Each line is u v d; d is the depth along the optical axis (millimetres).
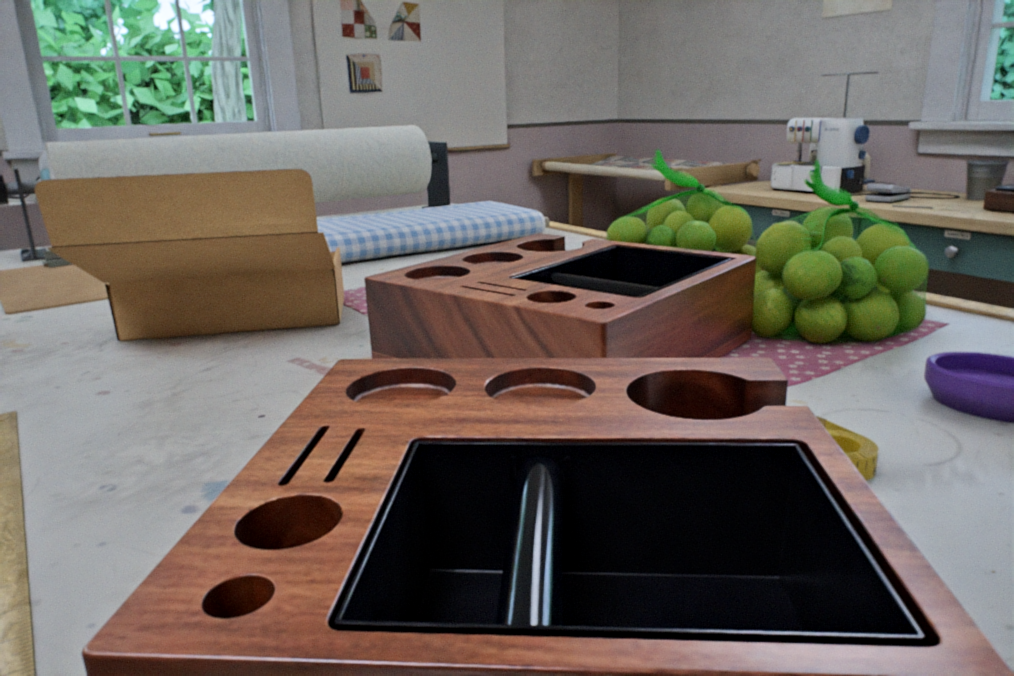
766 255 766
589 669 205
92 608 369
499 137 3835
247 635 222
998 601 354
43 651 341
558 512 305
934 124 2761
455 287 631
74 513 458
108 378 689
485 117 3764
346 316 867
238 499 300
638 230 906
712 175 3280
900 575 241
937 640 215
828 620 287
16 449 545
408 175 1576
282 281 810
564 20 3916
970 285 2821
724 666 205
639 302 566
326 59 3273
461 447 347
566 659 209
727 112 3608
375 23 3318
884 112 2972
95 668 218
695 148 3816
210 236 673
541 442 344
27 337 824
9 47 2668
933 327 760
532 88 3905
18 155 2718
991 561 384
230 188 656
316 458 333
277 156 1422
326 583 245
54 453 540
